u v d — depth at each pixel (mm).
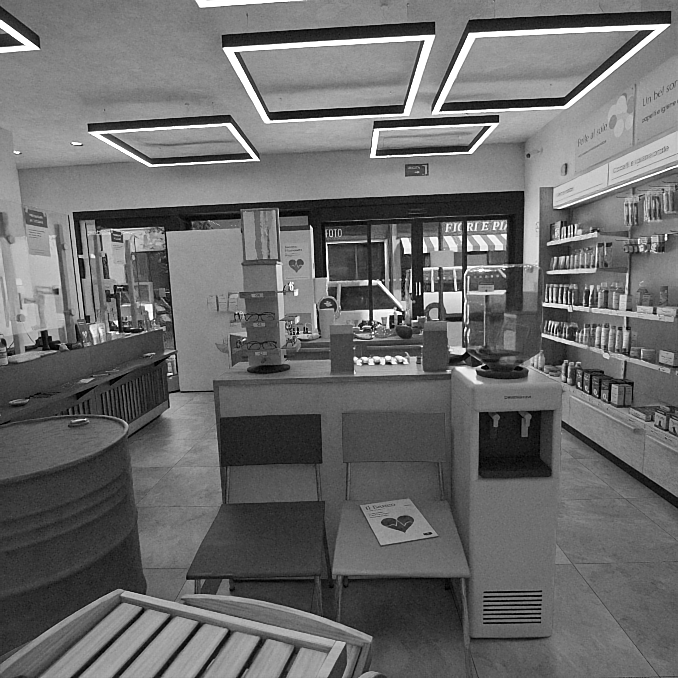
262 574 1374
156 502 2763
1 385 2469
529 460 1569
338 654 659
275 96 3850
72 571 1180
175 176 5641
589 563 2016
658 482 2528
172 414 4703
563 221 4048
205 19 2688
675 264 2911
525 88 3859
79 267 5843
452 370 1765
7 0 2412
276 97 3871
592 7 2693
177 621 765
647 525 2296
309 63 3290
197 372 5628
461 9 2683
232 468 1901
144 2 2497
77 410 3145
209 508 2666
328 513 1913
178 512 2630
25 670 645
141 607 801
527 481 1507
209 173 5620
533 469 1495
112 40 2866
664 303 2913
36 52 2960
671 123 2897
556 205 4210
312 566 1394
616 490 2685
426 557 1412
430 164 5503
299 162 5560
